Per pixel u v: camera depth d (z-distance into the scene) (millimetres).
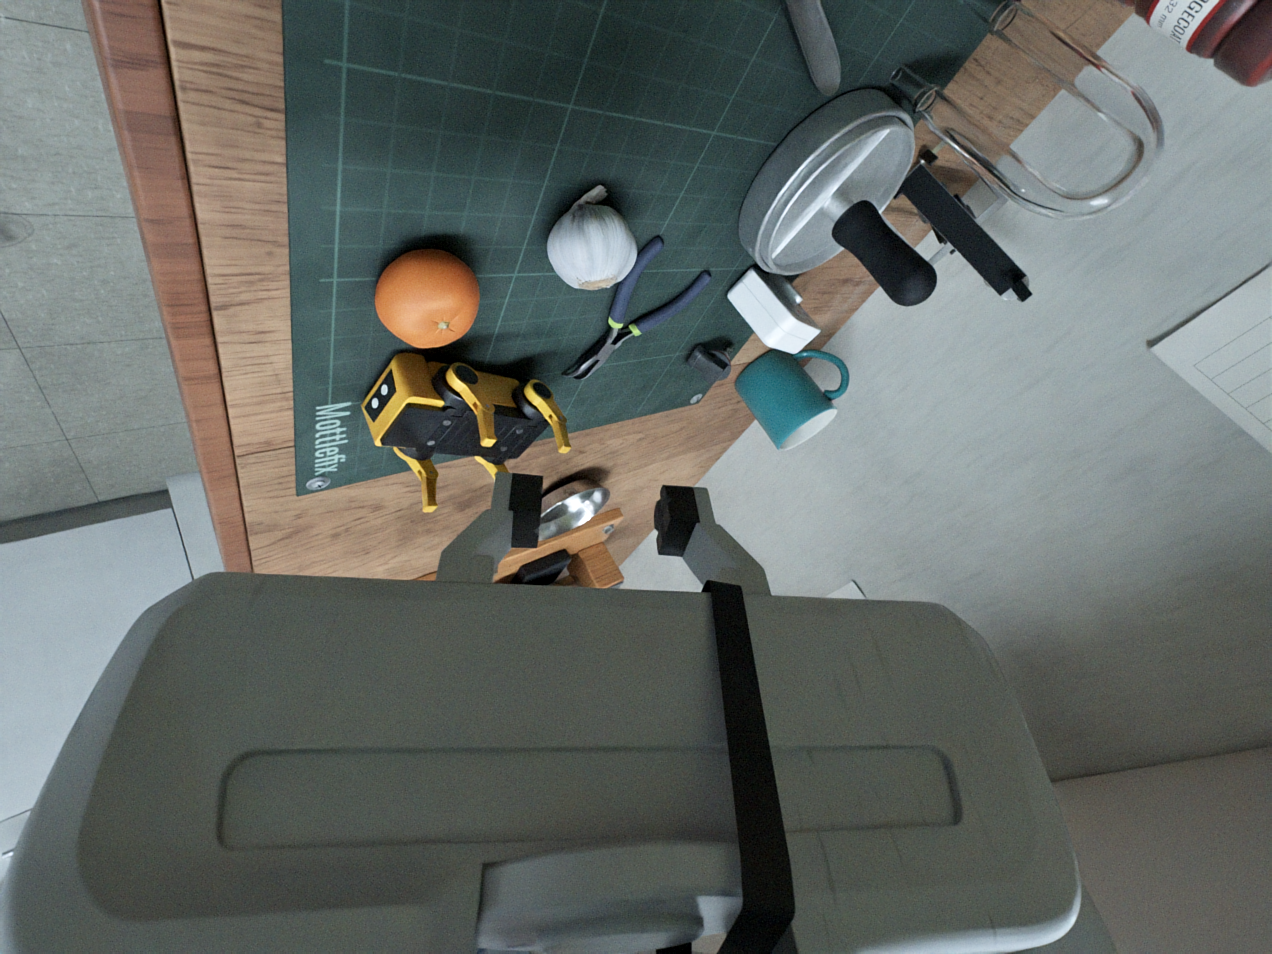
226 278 256
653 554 1122
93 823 87
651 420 645
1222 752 525
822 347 737
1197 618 517
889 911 103
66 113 875
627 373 517
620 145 303
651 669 128
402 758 108
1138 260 493
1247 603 490
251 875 89
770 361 642
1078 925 119
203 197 225
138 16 175
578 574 886
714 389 665
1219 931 368
